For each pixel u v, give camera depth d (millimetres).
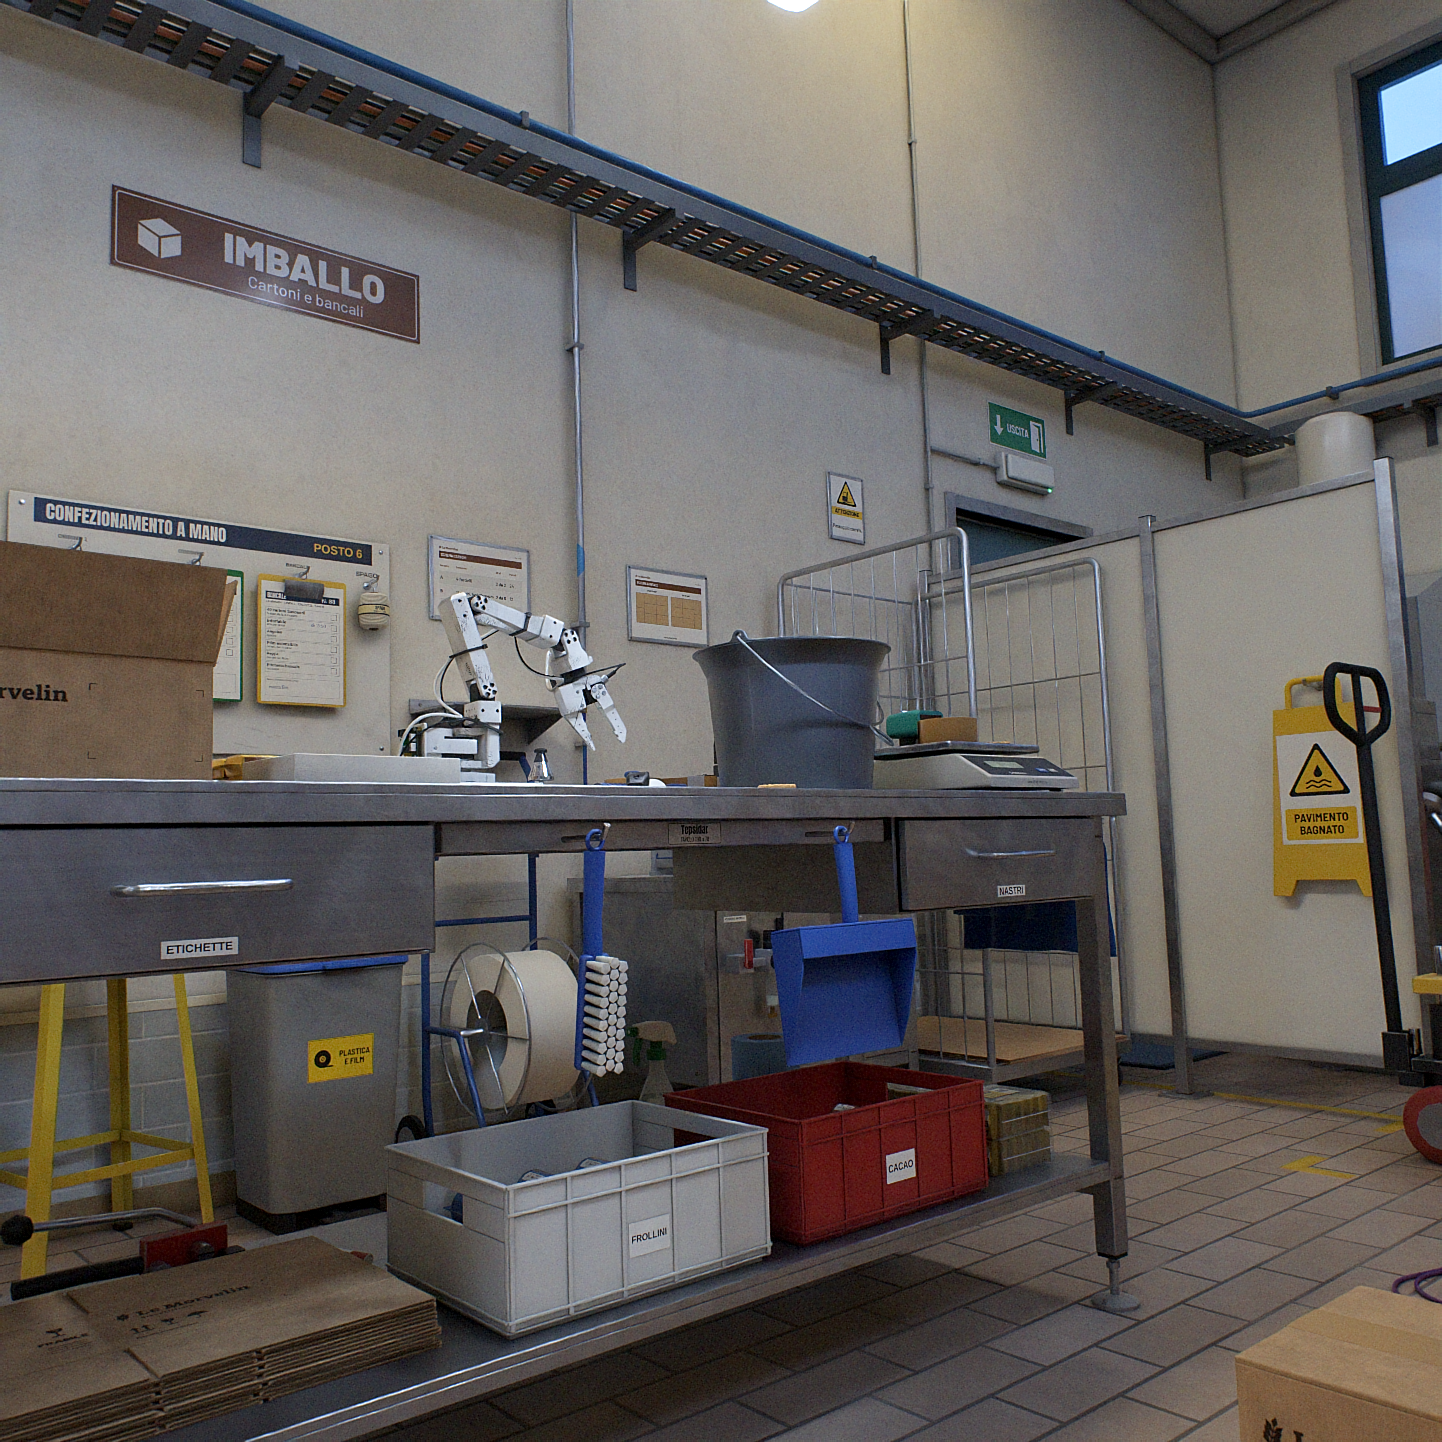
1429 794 3919
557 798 1445
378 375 3401
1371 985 3443
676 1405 1789
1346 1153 3080
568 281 3847
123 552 2918
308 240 3307
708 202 4167
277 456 3195
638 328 4010
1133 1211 2655
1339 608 3550
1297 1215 2591
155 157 3069
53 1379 1208
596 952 1423
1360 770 3179
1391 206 6145
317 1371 1308
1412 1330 904
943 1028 4147
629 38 4105
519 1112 3454
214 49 3030
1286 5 6435
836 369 4602
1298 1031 3588
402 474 3419
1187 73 6615
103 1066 2793
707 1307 1553
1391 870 3416
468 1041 3259
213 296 3128
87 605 1214
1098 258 5858
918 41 5119
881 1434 1681
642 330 4020
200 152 3142
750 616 4204
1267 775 3687
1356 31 6230
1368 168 6217
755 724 1877
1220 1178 2890
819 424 4514
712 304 4230
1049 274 5577
